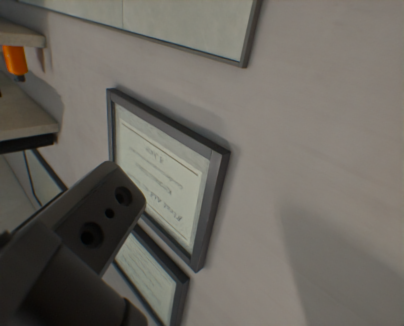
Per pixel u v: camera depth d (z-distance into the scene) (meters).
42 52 0.876
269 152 0.339
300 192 0.323
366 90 0.244
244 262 0.434
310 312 0.363
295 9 0.269
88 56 0.638
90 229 0.060
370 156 0.257
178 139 0.433
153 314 0.746
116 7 0.480
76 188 0.068
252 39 0.310
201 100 0.402
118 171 0.076
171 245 0.550
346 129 0.266
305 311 0.369
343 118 0.265
